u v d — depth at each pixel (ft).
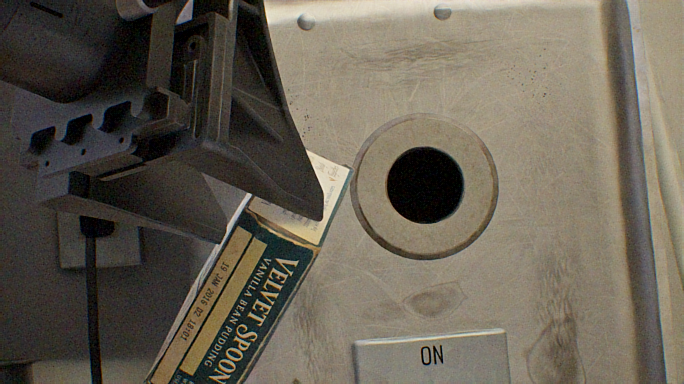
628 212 2.939
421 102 2.913
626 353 2.906
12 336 4.382
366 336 2.873
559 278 2.905
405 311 2.881
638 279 2.936
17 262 4.399
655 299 2.976
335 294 2.875
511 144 2.918
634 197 2.956
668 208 4.346
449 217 2.887
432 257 2.886
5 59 1.666
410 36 2.922
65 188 1.861
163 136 1.738
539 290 2.900
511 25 2.936
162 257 4.427
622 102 2.964
